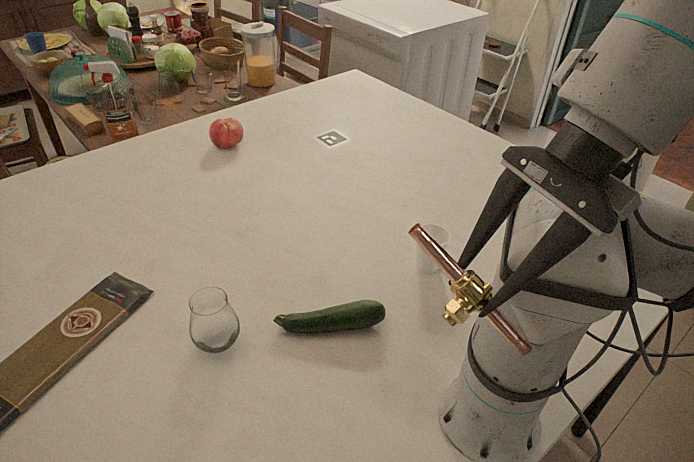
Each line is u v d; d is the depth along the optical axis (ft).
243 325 2.921
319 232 3.602
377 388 2.615
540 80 10.277
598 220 1.291
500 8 10.304
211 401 2.531
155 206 3.797
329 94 5.442
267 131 4.757
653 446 5.331
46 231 3.537
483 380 2.042
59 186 3.975
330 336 2.874
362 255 3.421
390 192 4.015
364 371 2.695
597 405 4.975
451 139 4.723
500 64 10.870
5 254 3.340
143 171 4.171
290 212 3.778
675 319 6.762
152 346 2.787
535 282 1.537
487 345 1.959
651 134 1.193
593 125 1.267
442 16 7.793
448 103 8.585
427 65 7.708
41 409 2.466
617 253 1.458
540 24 9.788
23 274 3.197
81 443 2.337
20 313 2.944
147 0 13.326
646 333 2.940
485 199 3.972
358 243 3.518
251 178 4.125
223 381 2.624
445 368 2.722
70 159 4.295
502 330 1.590
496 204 1.522
